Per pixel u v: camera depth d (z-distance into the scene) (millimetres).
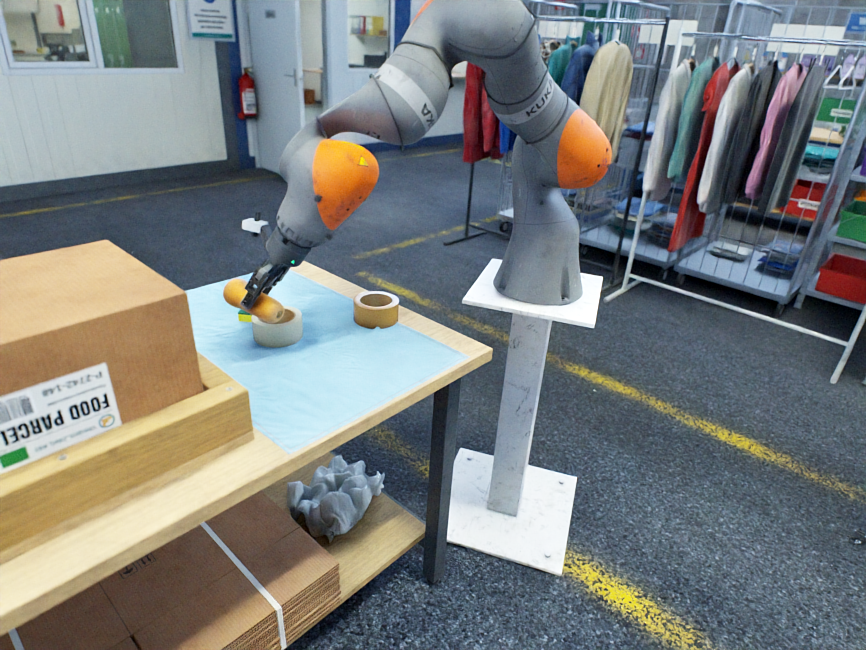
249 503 1400
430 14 993
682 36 2925
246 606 1148
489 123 3646
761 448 2234
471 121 3763
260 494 1430
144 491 802
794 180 2940
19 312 713
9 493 662
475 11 935
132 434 768
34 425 702
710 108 2769
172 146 5501
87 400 742
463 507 1848
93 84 4817
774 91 2803
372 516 1562
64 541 721
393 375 1125
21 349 661
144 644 1062
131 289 793
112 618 1104
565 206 1404
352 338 1252
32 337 666
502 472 1761
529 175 1344
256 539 1302
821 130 5028
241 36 5618
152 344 784
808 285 3440
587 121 1216
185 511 780
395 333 1285
